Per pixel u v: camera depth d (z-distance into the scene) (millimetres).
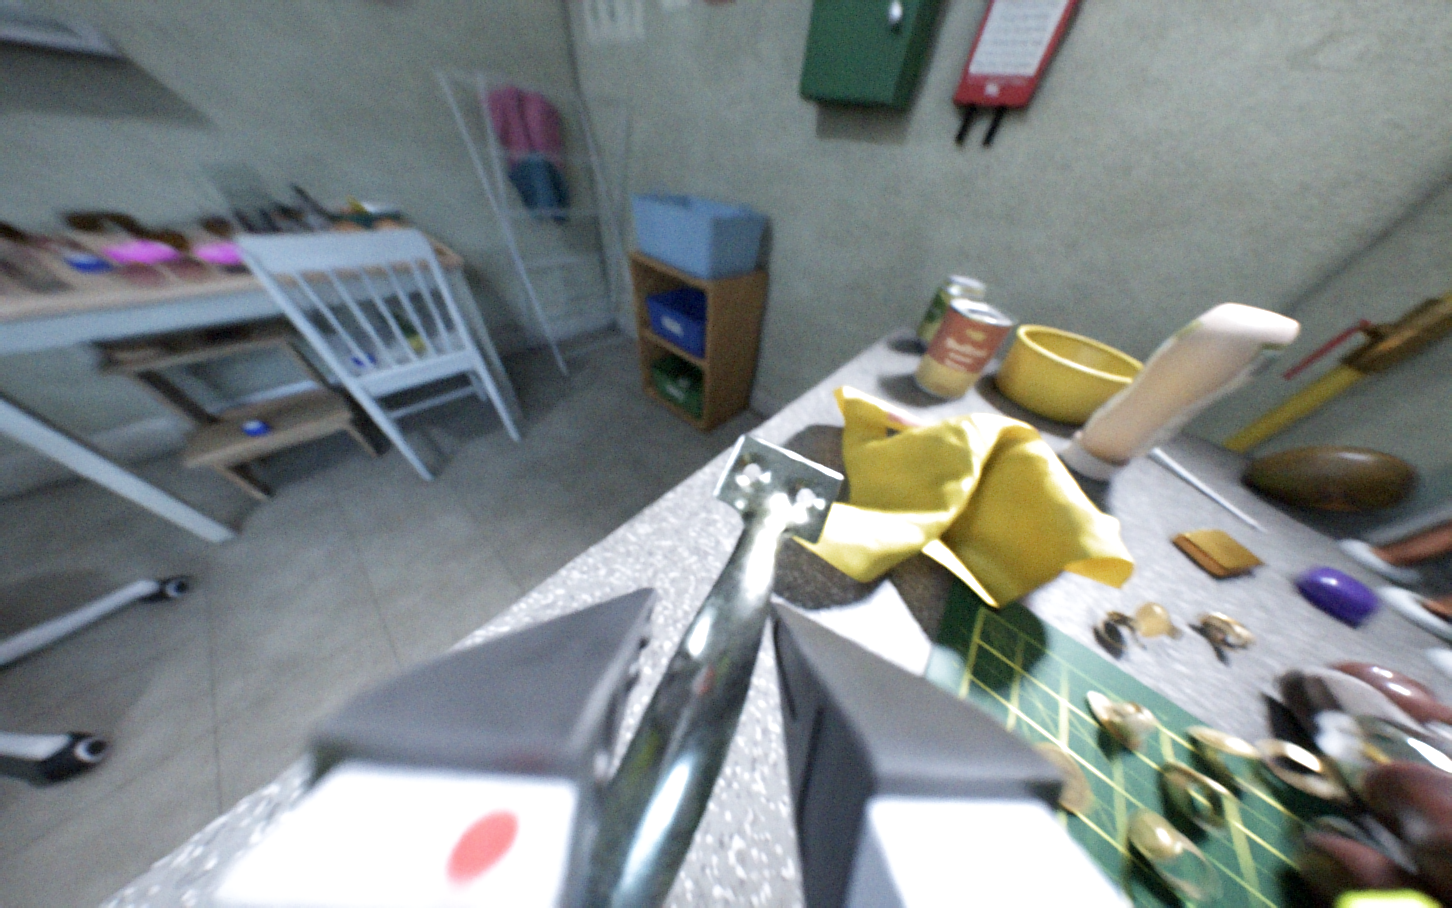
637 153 1575
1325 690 177
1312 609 255
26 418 684
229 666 793
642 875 58
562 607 194
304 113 1097
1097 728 177
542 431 1550
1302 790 166
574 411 1685
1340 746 154
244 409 1163
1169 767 167
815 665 58
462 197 1504
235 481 1046
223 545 999
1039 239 850
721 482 110
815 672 56
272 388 1345
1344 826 142
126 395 1097
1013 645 206
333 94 1121
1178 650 218
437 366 1147
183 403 1023
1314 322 590
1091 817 150
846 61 837
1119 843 144
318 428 1139
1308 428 496
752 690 175
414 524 1131
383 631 891
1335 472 321
